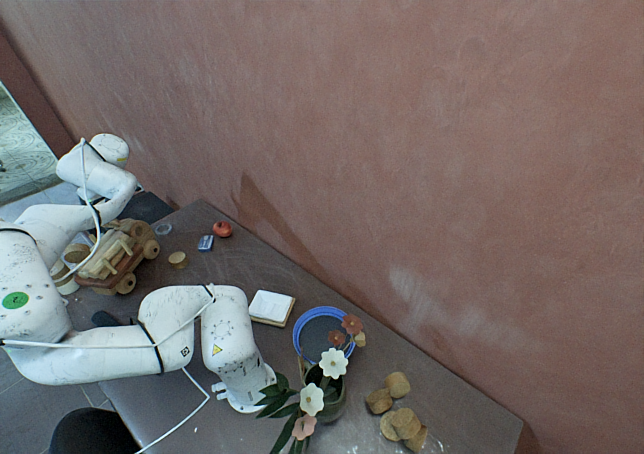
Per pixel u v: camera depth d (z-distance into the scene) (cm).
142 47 94.5
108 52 113.2
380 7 43.4
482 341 69.0
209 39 71.7
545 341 57.6
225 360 54.3
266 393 47.3
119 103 136.5
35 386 151.0
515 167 43.7
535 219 46.0
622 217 38.8
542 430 72.8
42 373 46.2
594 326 49.5
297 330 89.0
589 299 47.5
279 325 87.8
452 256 60.7
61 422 69.3
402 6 41.6
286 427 49.2
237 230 119.7
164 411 74.6
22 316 40.6
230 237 116.9
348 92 54.9
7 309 40.2
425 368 82.5
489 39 37.4
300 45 56.0
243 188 103.8
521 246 49.9
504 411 75.2
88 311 93.9
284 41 57.8
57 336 47.4
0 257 43.1
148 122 126.6
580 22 31.7
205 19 68.7
